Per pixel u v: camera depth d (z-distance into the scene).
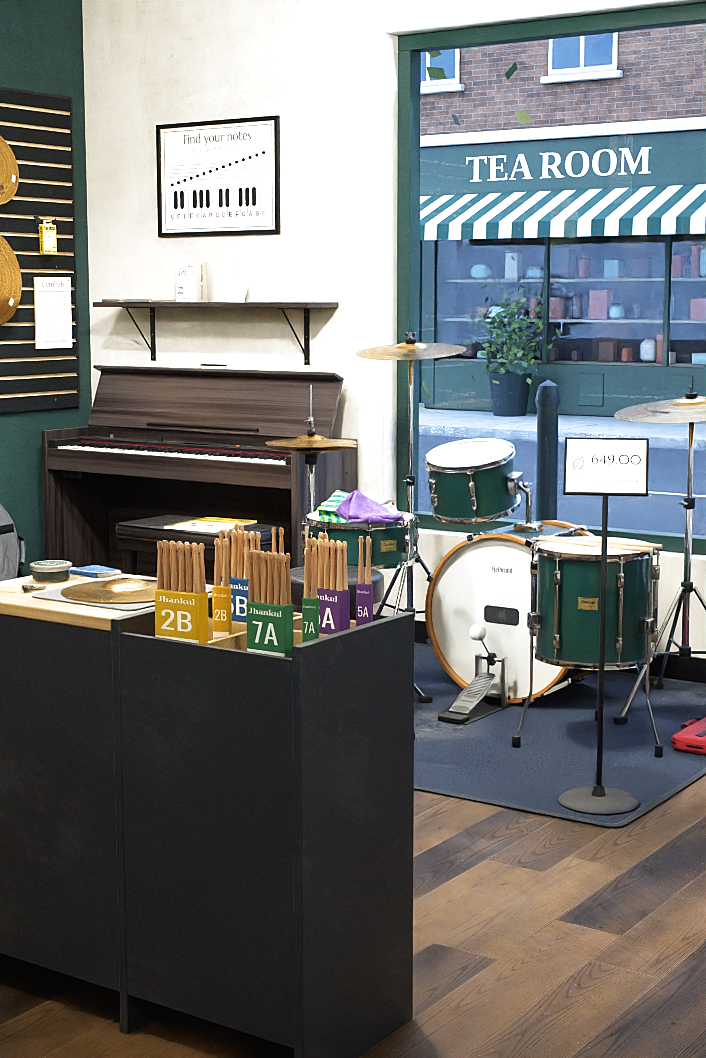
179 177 6.847
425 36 6.199
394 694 2.928
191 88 6.763
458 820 4.248
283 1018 2.791
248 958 2.821
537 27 5.927
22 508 6.996
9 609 3.059
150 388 6.938
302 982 2.756
